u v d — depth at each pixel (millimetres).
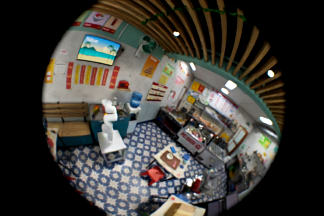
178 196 513
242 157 1367
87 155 627
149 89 2057
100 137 792
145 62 1443
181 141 2663
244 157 1204
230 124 2833
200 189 474
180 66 2466
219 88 2946
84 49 340
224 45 410
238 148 2183
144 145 1862
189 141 2330
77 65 403
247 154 1107
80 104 707
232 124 2751
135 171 1040
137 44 1031
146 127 2639
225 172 1417
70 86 427
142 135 2182
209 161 1741
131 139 1818
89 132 828
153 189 768
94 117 843
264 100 331
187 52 1178
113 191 360
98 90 983
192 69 2966
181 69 2626
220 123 3227
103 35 463
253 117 1712
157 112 3159
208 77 2671
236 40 218
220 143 2739
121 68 1134
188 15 408
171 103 3695
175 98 3714
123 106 1636
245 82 617
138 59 1278
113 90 1258
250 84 573
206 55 872
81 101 739
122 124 1416
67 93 402
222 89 2679
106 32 460
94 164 602
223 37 315
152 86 2059
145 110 2460
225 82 1894
